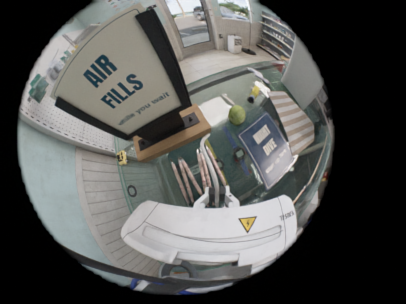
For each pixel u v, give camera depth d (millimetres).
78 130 373
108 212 360
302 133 112
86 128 438
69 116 320
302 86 78
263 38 900
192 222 74
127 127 151
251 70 217
